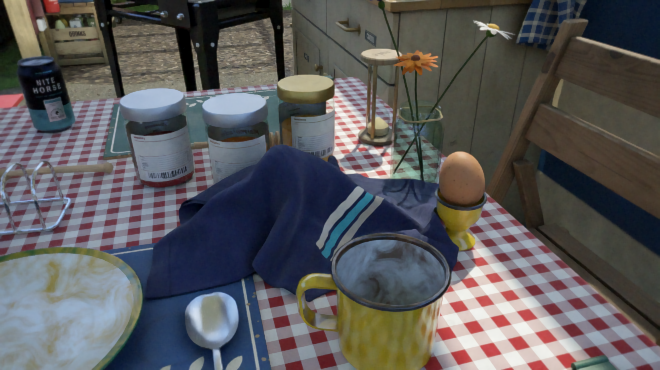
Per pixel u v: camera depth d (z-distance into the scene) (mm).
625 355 382
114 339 370
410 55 508
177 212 561
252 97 582
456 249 473
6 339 390
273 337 398
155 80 3427
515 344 391
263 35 4609
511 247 502
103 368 343
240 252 456
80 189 608
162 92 598
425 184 594
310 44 1865
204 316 406
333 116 640
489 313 421
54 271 448
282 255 460
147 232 527
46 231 525
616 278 916
